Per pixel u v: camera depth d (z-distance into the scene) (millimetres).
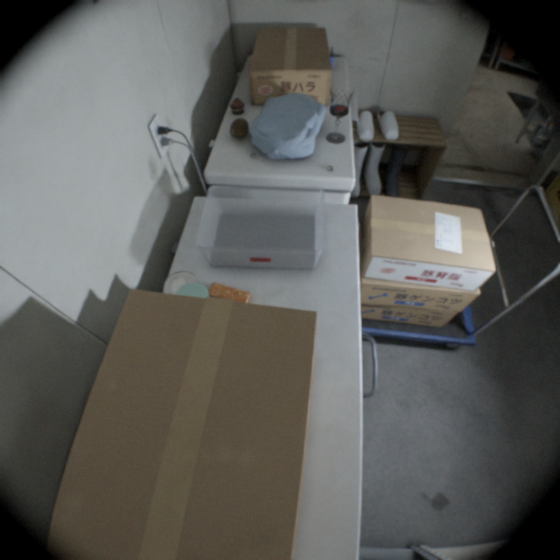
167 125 994
